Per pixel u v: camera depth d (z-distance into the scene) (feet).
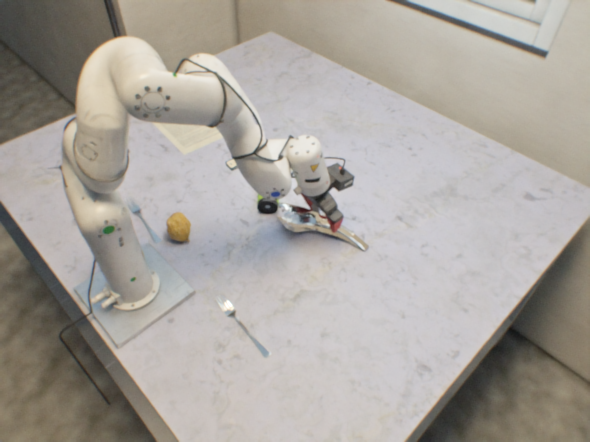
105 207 2.793
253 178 2.992
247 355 3.264
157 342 3.332
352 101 5.481
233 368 3.198
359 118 5.243
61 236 4.022
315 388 3.103
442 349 3.299
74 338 6.602
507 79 4.842
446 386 3.114
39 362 6.352
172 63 7.302
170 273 3.691
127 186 4.461
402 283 3.689
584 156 4.666
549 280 5.764
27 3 9.212
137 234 4.040
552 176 4.572
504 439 5.677
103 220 2.785
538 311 6.153
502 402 5.988
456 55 5.128
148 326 3.407
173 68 7.366
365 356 3.261
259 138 2.884
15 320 6.800
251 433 2.904
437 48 5.256
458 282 3.697
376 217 4.185
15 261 7.550
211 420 2.958
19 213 4.211
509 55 4.699
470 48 4.966
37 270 3.783
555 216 4.198
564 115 4.603
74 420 5.823
